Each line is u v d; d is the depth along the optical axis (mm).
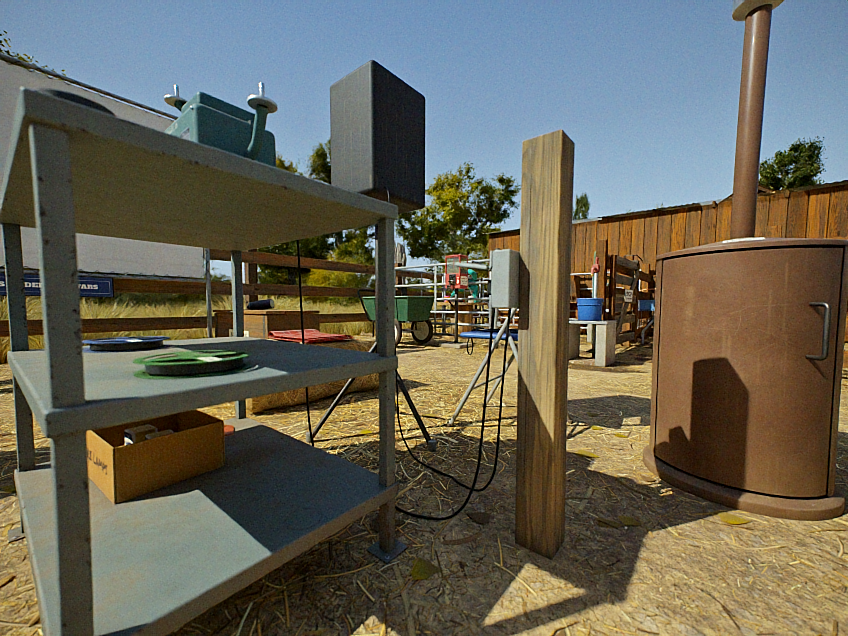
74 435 419
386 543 831
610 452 1414
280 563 618
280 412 1921
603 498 1079
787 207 5160
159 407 475
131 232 970
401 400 2163
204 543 632
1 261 2727
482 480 1182
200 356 642
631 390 2442
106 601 514
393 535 845
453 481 1175
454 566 796
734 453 1042
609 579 764
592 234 6776
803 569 805
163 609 499
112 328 3343
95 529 675
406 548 850
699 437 1101
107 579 554
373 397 2231
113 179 559
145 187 595
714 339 1063
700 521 971
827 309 925
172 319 3697
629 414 1906
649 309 5167
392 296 809
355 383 2309
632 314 4583
